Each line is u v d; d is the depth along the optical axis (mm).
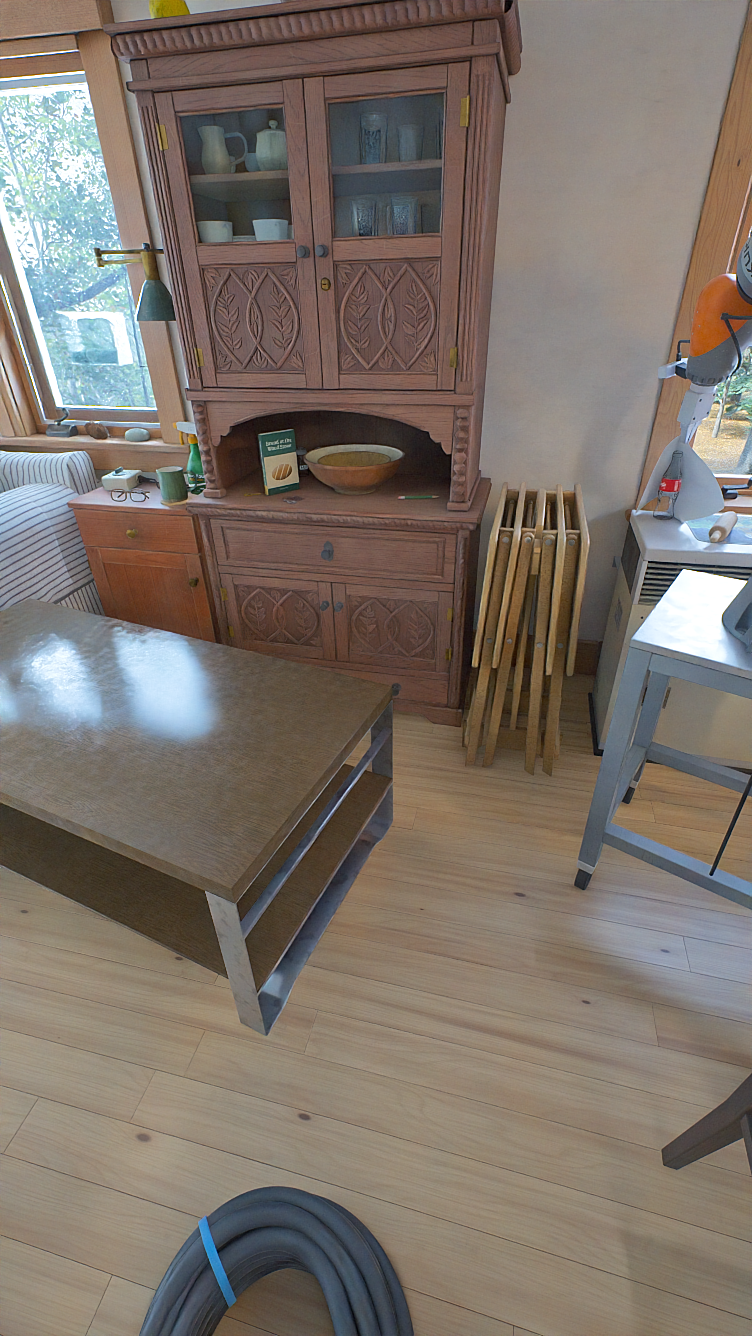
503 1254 876
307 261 1377
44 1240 901
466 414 1459
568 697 2058
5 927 1344
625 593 1647
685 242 1494
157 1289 777
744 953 1258
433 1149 981
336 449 1859
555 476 1853
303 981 1222
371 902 1376
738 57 1308
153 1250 888
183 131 1442
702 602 1157
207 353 1539
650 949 1268
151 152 1340
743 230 1552
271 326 1476
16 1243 900
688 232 1483
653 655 1034
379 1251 863
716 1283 850
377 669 1895
